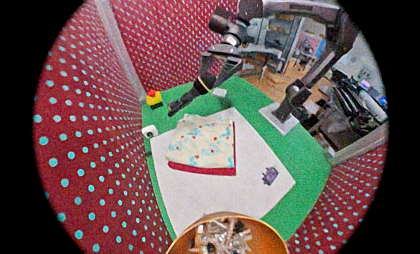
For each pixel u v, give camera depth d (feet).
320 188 0.708
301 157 0.971
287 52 7.323
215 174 0.872
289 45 6.750
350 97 1.825
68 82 0.229
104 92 0.555
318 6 0.266
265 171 0.907
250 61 10.892
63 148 0.176
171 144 1.003
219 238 0.487
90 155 0.306
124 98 0.918
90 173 0.268
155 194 0.768
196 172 0.882
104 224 0.202
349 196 0.339
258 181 0.848
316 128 3.060
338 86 2.367
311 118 4.608
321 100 5.515
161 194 0.774
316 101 6.223
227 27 0.673
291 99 0.961
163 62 1.404
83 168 0.242
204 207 0.721
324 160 0.906
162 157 1.002
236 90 1.791
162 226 0.560
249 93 1.745
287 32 5.639
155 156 1.003
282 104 1.159
